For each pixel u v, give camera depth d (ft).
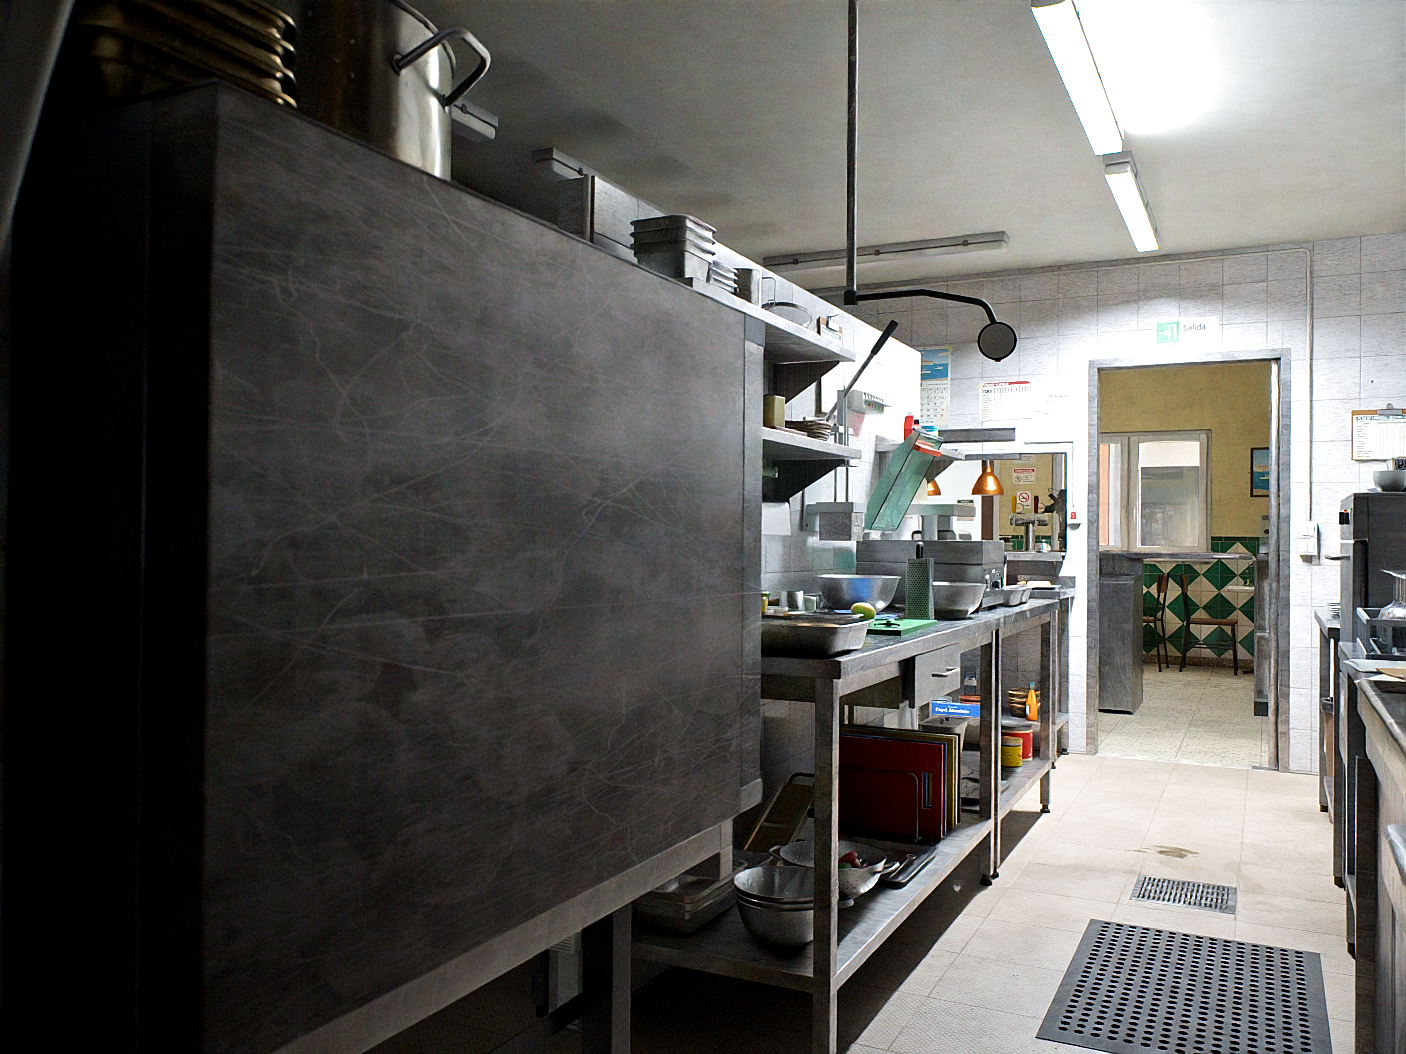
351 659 2.131
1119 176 14.076
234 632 1.889
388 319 2.217
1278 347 18.233
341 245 2.104
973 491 20.304
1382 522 10.252
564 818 2.781
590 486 2.881
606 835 2.958
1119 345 19.320
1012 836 14.072
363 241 2.155
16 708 2.064
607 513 2.956
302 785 2.024
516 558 2.598
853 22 8.044
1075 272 19.623
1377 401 17.608
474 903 2.466
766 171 14.864
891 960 9.895
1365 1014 6.932
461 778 2.424
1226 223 17.094
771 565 11.461
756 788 3.828
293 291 2.001
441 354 2.360
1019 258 19.332
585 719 2.865
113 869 1.940
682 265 8.374
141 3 2.156
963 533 14.993
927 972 9.628
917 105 12.555
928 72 11.665
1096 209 16.433
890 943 10.309
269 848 1.958
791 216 16.933
